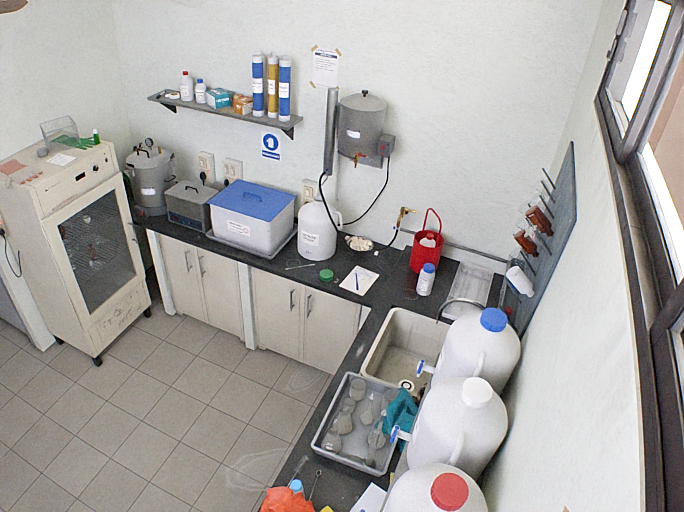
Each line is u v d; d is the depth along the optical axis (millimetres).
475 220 2539
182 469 2488
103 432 2603
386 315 2332
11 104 2245
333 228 2612
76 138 2519
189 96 2673
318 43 2303
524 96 2055
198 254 2881
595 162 1139
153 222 2885
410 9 2030
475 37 1990
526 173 2266
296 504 1481
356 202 2793
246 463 2561
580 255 1023
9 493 2207
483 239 2587
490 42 1977
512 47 1950
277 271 2607
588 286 873
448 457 1111
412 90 2259
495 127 2198
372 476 1660
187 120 2942
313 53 2345
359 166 2640
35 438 2500
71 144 2421
